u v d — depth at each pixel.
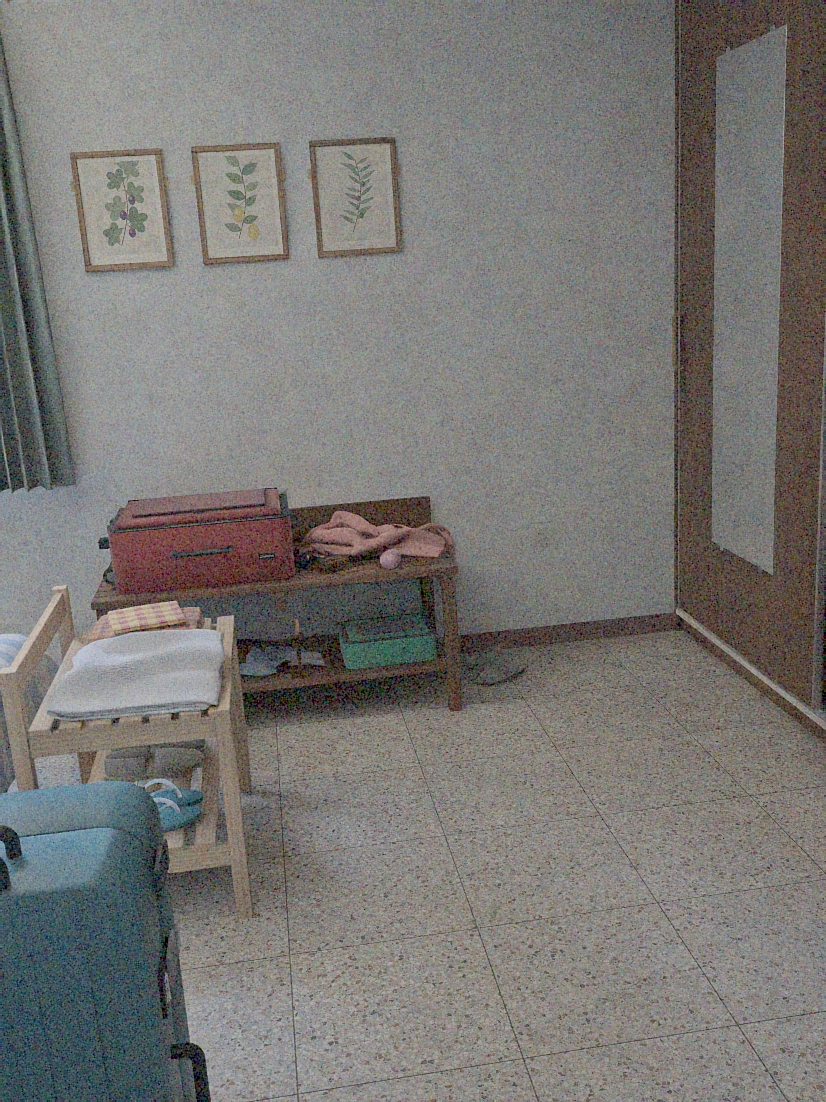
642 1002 2.036
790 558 3.085
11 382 3.324
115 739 2.249
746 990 2.051
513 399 3.733
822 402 2.823
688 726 3.206
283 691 3.681
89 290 3.449
